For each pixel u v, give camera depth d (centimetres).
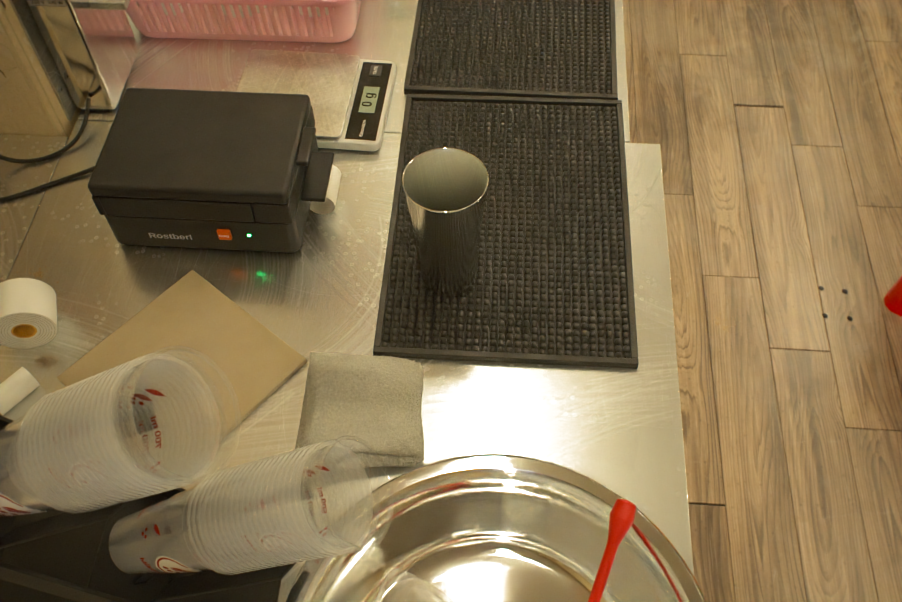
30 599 88.0
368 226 114.4
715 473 180.2
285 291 108.9
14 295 100.9
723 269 208.7
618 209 113.8
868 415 186.8
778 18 258.7
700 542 172.3
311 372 97.3
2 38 111.2
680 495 93.2
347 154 121.6
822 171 225.2
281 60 128.7
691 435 185.0
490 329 104.7
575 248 110.4
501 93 126.2
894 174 224.2
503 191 116.7
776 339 197.7
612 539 78.2
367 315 106.7
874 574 168.2
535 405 99.4
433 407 99.6
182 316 106.2
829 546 171.4
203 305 107.0
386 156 121.2
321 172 111.8
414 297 106.7
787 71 246.1
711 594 166.7
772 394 190.0
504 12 136.5
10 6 109.8
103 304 108.4
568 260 109.3
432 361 102.9
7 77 116.4
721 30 256.2
